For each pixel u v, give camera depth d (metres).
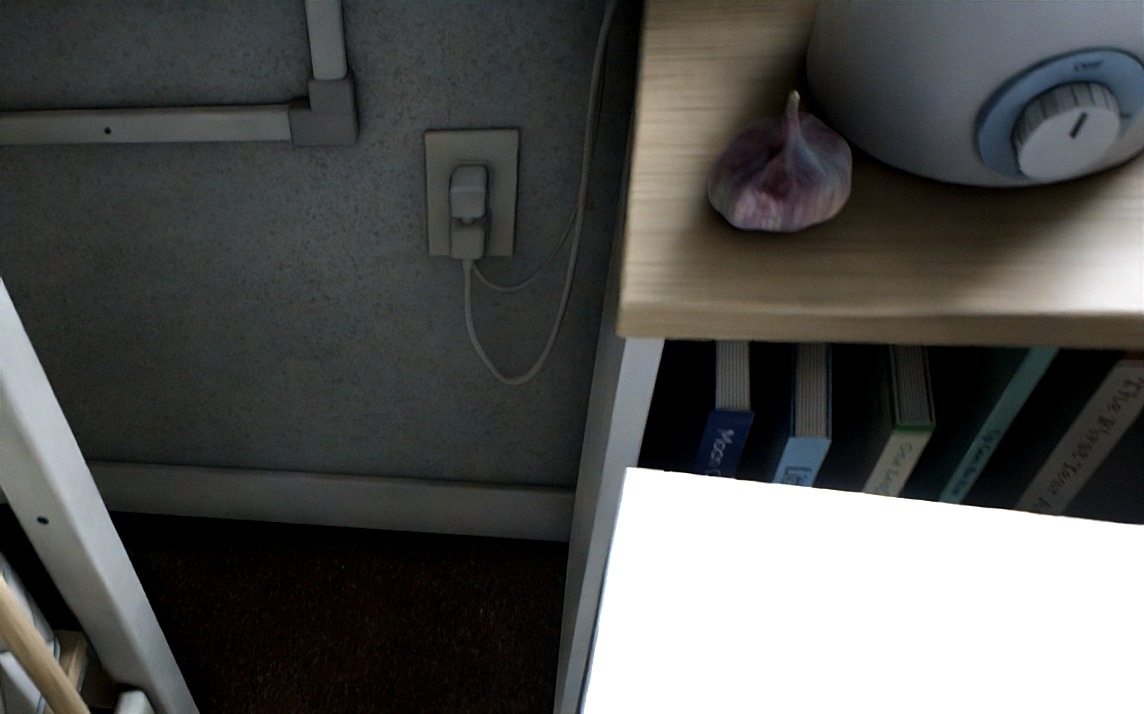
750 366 0.638
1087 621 0.393
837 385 0.739
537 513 1.196
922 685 0.393
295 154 0.877
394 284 0.972
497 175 0.851
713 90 0.570
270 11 0.779
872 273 0.502
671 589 0.427
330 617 1.243
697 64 0.580
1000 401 0.587
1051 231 0.495
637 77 0.588
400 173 0.873
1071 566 0.403
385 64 0.796
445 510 1.224
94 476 1.301
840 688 0.398
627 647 0.419
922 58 0.473
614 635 0.422
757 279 0.512
